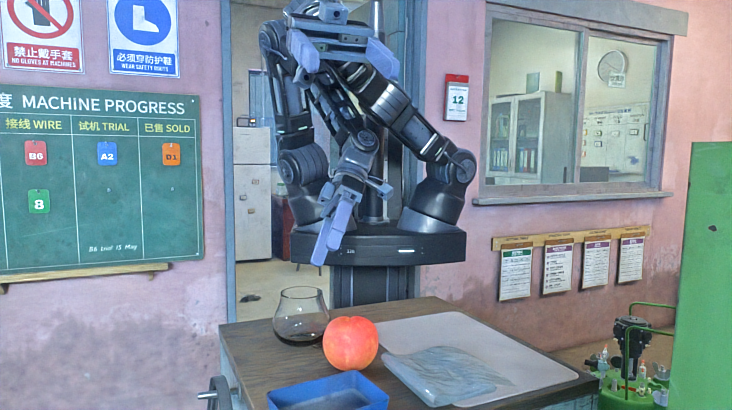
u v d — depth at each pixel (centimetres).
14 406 173.4
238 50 527.7
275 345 79.7
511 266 263.4
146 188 182.4
